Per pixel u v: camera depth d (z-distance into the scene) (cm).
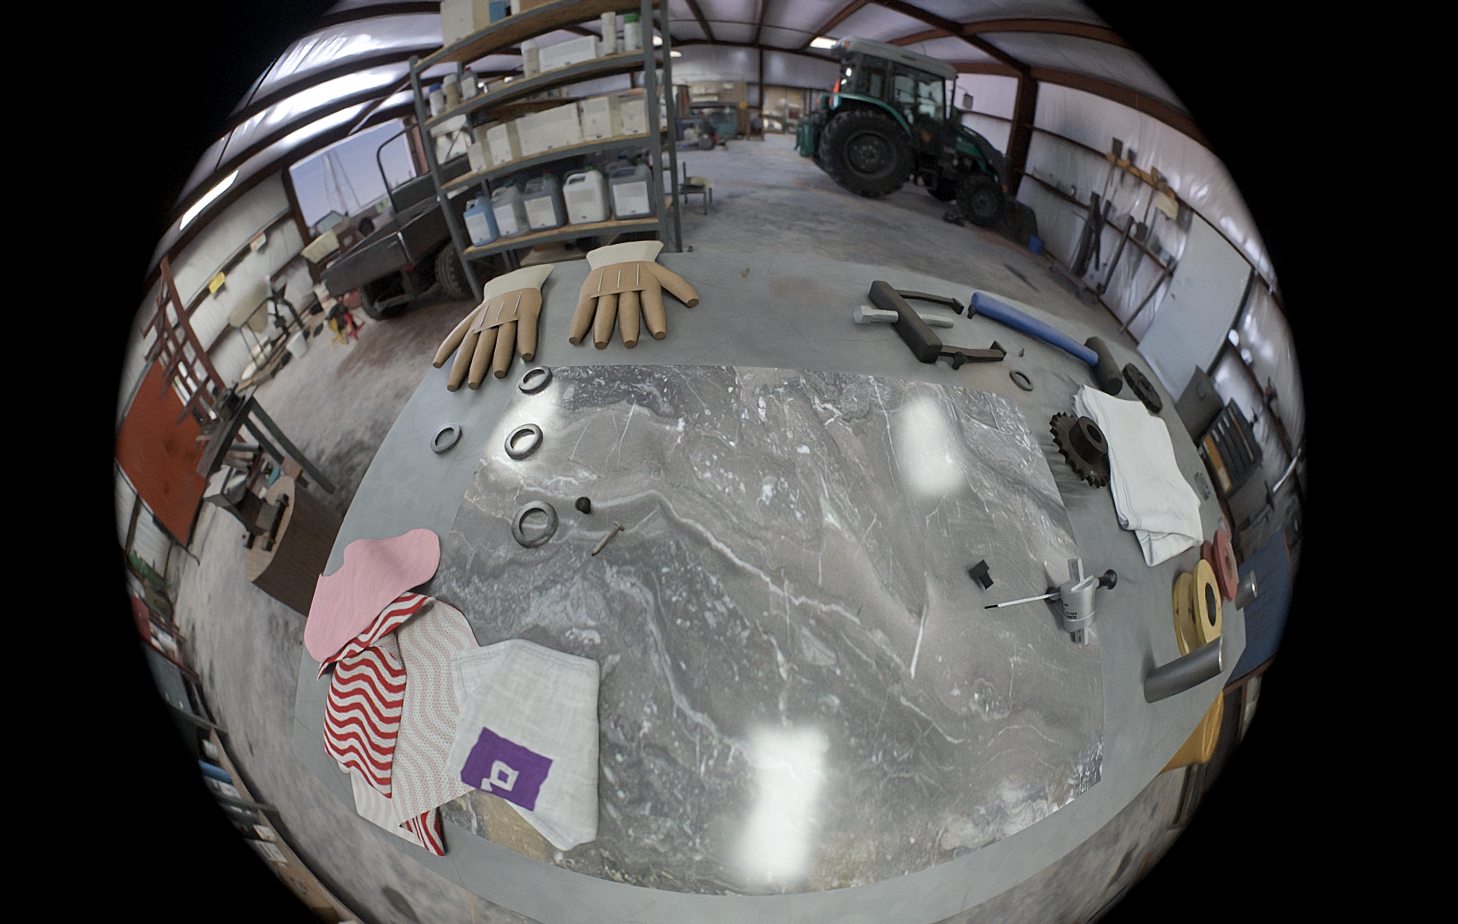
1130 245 186.0
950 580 19.9
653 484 24.8
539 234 146.1
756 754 15.1
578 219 144.2
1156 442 22.6
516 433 27.5
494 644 18.2
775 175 439.3
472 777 11.1
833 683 17.1
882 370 31.6
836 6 260.4
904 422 27.6
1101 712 11.8
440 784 11.8
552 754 13.7
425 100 412.4
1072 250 307.1
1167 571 16.3
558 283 44.0
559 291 42.4
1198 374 109.4
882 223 307.9
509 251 195.4
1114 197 175.6
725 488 24.5
